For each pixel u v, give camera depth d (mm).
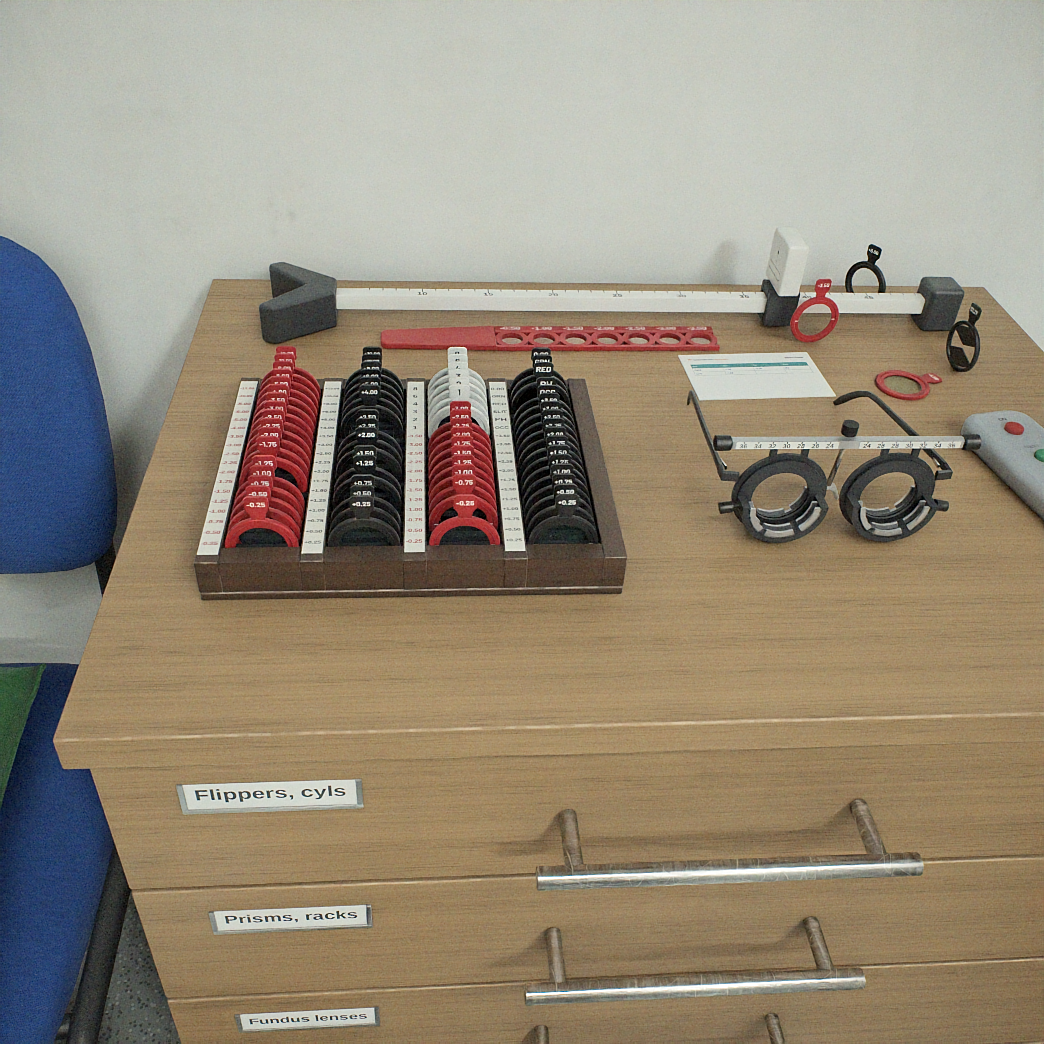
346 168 808
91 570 1041
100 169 794
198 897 580
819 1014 725
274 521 536
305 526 556
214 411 687
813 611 564
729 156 824
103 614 536
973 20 773
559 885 521
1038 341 954
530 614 551
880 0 760
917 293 821
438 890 594
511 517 571
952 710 512
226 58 752
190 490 620
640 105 794
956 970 699
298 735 483
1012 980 714
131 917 1262
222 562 533
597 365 758
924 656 541
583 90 784
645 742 505
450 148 804
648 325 810
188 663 513
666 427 698
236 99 770
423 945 630
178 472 634
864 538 615
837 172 839
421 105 782
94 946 788
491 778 533
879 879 621
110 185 803
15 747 836
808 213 859
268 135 788
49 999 741
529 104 787
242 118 778
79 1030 740
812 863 533
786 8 758
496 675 516
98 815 855
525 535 569
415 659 522
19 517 876
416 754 498
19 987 736
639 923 632
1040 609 574
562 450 575
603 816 561
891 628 556
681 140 813
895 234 877
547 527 551
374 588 551
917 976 700
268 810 533
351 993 659
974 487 661
